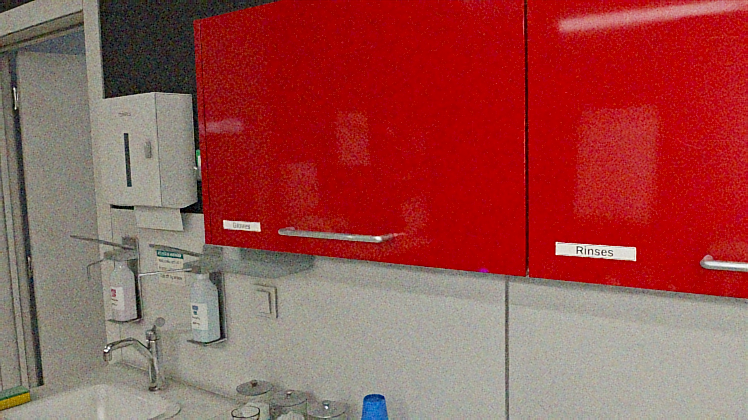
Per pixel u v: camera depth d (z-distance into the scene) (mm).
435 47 884
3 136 2667
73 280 2888
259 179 1122
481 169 862
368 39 950
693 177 704
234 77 1133
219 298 1728
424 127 908
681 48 697
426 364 1349
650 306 1061
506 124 833
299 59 1037
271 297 1600
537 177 815
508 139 834
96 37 1965
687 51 694
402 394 1396
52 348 2830
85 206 2913
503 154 840
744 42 660
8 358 2730
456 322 1294
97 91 1991
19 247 2754
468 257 888
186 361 1862
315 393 1556
